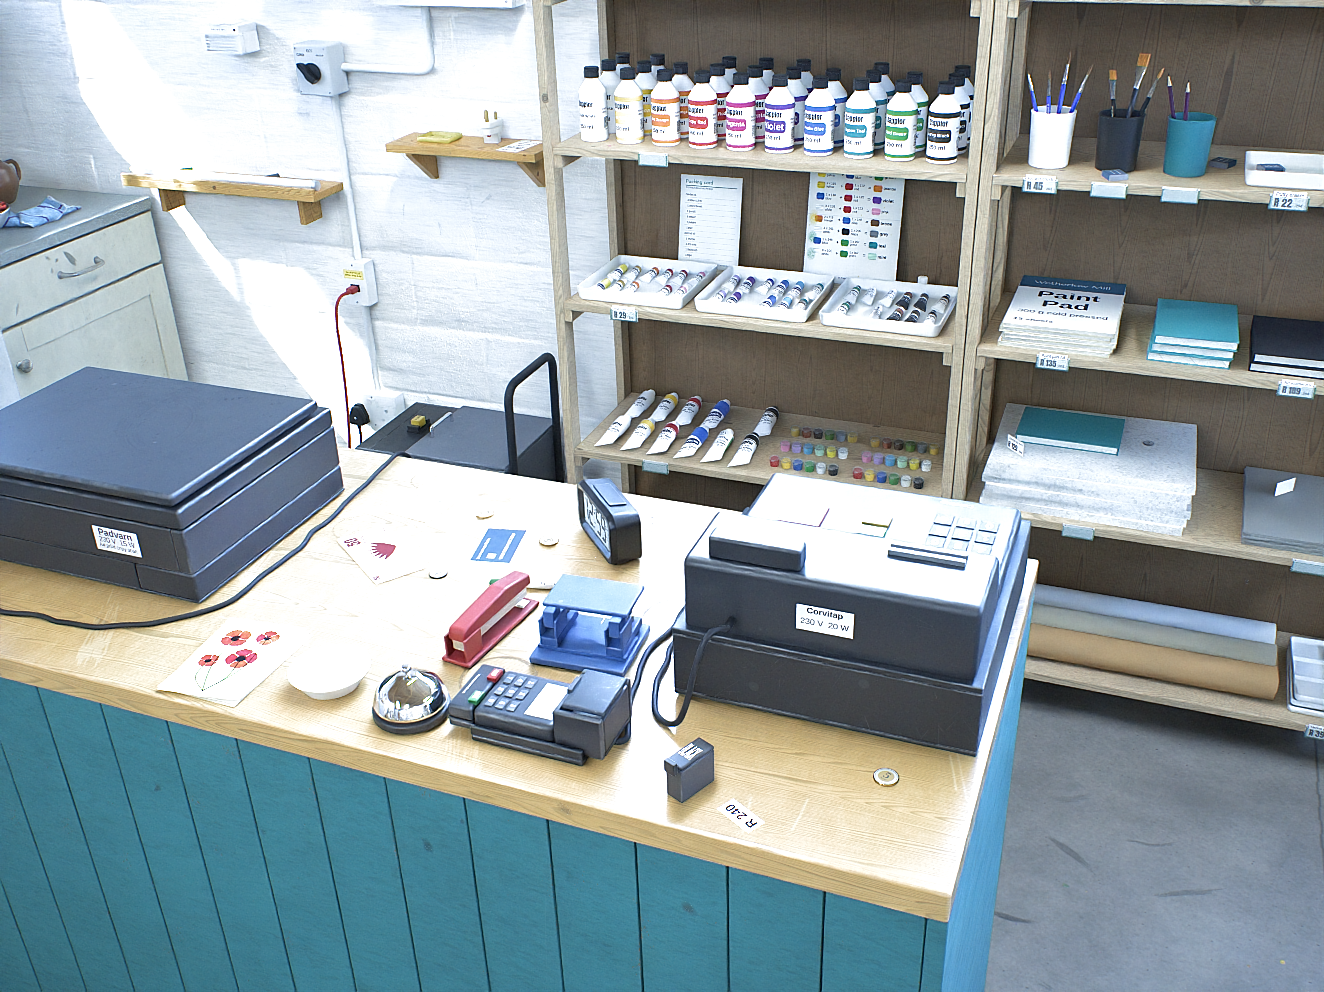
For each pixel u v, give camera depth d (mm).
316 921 1542
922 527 1486
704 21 2778
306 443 1764
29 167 3700
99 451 1648
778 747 1336
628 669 1464
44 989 1876
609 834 1276
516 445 3225
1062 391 2859
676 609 1570
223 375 3792
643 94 2677
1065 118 2342
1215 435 2779
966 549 1438
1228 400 2735
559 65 2963
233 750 1449
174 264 3662
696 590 1351
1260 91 2449
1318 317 2594
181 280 3679
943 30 2608
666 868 1277
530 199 3151
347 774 1394
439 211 3263
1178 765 2711
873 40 2667
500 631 1526
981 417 2915
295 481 1748
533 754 1334
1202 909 2362
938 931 1179
